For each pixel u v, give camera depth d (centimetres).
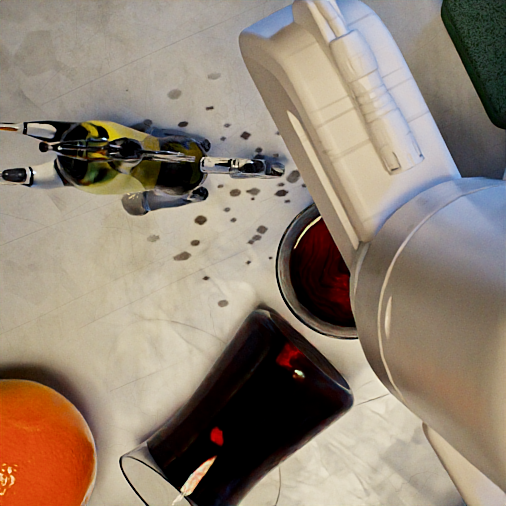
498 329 28.0
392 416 59.7
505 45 56.4
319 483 59.9
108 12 61.1
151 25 60.9
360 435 59.8
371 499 59.7
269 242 60.3
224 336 60.3
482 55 56.5
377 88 38.8
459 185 38.1
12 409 54.4
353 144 40.5
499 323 28.0
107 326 60.8
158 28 60.9
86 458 55.8
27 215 61.2
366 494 59.7
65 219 61.0
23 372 61.1
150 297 60.7
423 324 32.6
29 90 61.3
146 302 60.7
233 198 60.4
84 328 60.9
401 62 40.5
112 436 60.7
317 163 43.9
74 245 61.0
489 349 28.1
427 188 41.1
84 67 61.1
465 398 29.3
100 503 60.6
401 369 34.8
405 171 40.9
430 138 40.9
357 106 39.8
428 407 33.2
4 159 61.3
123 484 60.6
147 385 60.6
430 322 32.1
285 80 40.8
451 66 59.8
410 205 38.6
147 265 60.7
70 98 61.1
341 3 41.9
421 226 36.3
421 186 41.0
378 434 59.7
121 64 61.0
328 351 60.0
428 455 59.5
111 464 60.6
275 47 41.1
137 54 60.9
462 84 59.7
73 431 55.5
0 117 61.4
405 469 59.6
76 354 60.9
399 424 59.6
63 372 60.9
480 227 32.7
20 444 53.6
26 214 61.2
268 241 60.3
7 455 53.3
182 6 60.8
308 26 40.6
